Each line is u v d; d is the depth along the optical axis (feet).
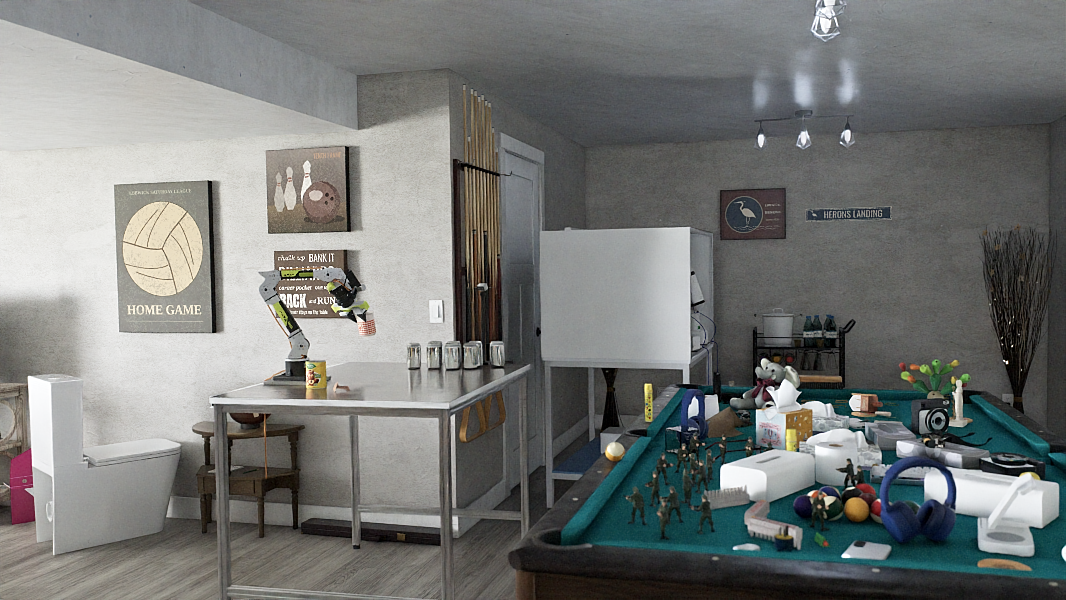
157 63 10.033
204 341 15.698
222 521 10.401
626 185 23.662
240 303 15.468
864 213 22.089
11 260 16.751
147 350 16.027
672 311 15.144
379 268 14.728
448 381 11.465
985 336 21.484
